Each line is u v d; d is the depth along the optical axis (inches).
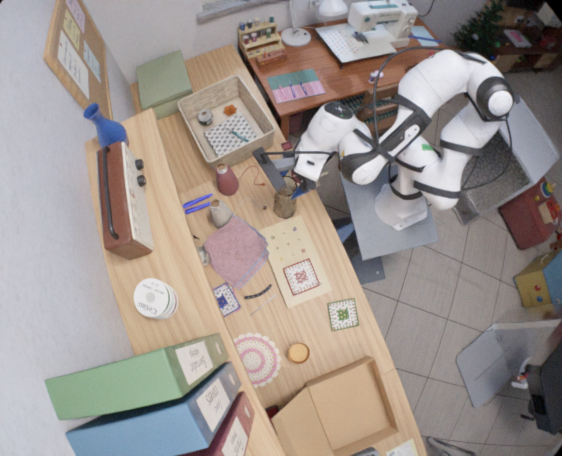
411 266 77.89
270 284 41.96
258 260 42.61
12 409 7.49
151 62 52.84
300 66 58.20
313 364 39.43
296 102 55.76
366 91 52.69
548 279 60.26
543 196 66.14
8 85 13.39
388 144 25.99
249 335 40.44
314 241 43.56
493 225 80.39
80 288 17.84
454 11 67.04
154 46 52.08
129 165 21.76
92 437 9.30
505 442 62.34
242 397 18.89
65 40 23.77
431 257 78.37
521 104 53.04
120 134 23.44
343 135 29.11
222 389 15.33
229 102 55.78
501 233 79.72
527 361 44.96
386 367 39.02
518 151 49.55
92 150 25.77
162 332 21.79
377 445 35.99
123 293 22.50
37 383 9.91
